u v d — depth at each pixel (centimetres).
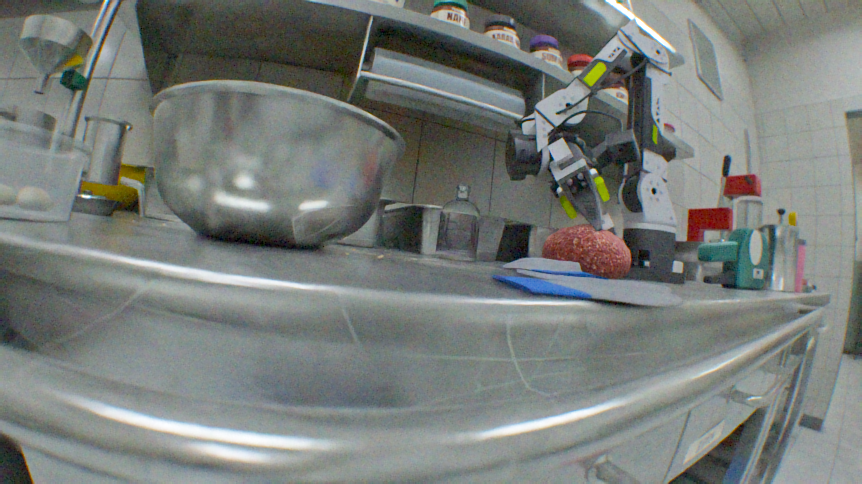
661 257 43.4
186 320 7.7
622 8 71.0
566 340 11.8
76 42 23.2
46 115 22.5
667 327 14.4
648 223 44.6
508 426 5.2
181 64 60.1
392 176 77.5
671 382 7.1
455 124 82.5
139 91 56.8
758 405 22.0
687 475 69.2
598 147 43.3
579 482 16.6
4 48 37.8
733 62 158.3
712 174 132.0
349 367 9.2
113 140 22.7
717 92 136.3
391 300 9.6
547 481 15.6
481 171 84.9
